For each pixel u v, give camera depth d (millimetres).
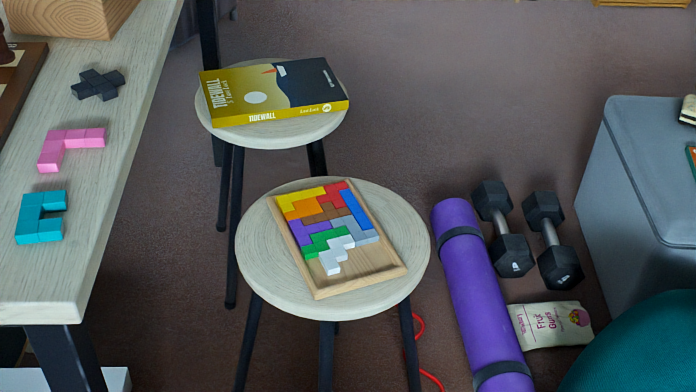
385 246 1024
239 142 1248
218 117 1242
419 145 2017
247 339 1213
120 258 1625
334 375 1402
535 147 2032
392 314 1528
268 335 1472
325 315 943
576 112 2186
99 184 677
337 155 1965
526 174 1931
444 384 1395
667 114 1536
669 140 1459
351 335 1480
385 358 1438
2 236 617
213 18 1609
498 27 2615
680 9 2804
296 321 1504
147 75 835
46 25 888
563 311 1512
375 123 2094
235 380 1306
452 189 1869
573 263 1546
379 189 1140
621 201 1500
